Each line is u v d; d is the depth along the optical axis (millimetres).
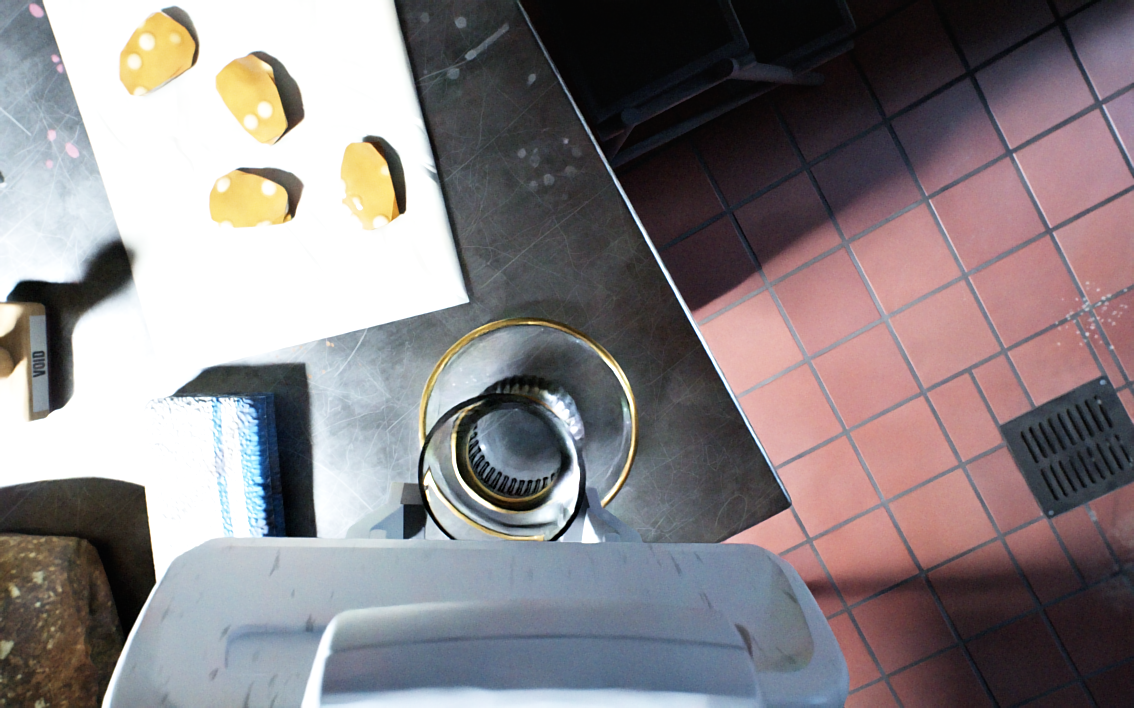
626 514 330
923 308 1191
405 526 246
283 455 340
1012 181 1156
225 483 320
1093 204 1151
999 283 1176
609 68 759
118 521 351
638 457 327
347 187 315
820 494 1242
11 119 330
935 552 1238
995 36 1132
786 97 1167
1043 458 1204
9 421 331
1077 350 1180
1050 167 1149
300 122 319
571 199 315
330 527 342
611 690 84
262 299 330
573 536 257
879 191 1173
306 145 320
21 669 300
